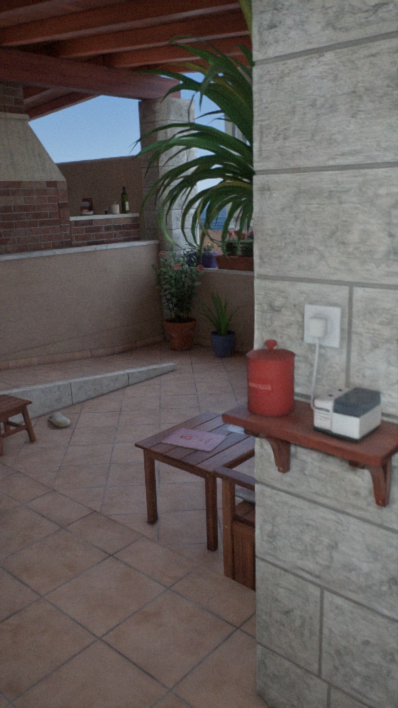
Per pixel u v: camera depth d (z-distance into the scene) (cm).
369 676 135.6
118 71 588.0
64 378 517.4
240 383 528.6
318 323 119.5
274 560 148.7
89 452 394.3
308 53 113.2
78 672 174.7
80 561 228.3
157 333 687.2
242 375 551.9
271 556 149.1
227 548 229.5
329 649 142.8
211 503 272.4
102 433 425.6
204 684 169.0
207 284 642.3
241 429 309.4
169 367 569.1
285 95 117.6
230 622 193.1
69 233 594.1
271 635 154.2
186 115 638.0
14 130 538.4
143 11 375.2
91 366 572.6
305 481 136.0
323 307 120.7
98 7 400.8
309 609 144.0
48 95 720.4
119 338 643.6
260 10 117.3
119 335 642.9
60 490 343.9
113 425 440.0
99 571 221.8
